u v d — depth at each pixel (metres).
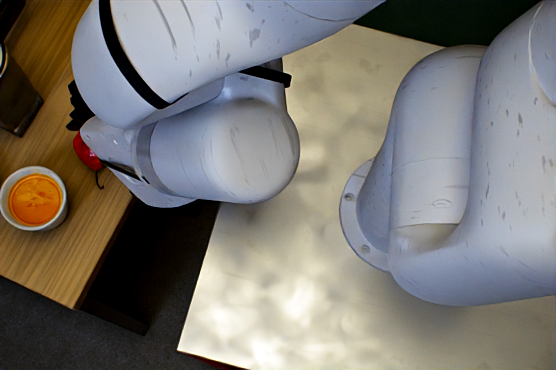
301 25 0.395
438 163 0.508
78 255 0.828
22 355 1.524
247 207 0.813
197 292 0.792
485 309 0.794
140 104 0.460
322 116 0.838
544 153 0.399
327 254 0.803
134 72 0.441
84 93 0.511
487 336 0.787
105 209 0.840
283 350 0.780
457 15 1.179
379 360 0.780
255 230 0.808
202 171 0.533
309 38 0.413
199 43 0.418
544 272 0.408
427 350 0.783
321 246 0.805
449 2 1.184
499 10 1.183
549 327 0.791
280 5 0.383
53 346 1.529
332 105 0.841
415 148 0.521
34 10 0.891
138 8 0.425
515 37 0.426
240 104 0.530
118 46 0.438
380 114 0.840
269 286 0.795
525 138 0.407
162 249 1.577
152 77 0.439
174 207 0.766
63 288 0.819
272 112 0.539
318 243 0.806
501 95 0.424
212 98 0.542
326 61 0.852
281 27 0.402
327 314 0.789
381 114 0.840
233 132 0.524
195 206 0.749
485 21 1.178
